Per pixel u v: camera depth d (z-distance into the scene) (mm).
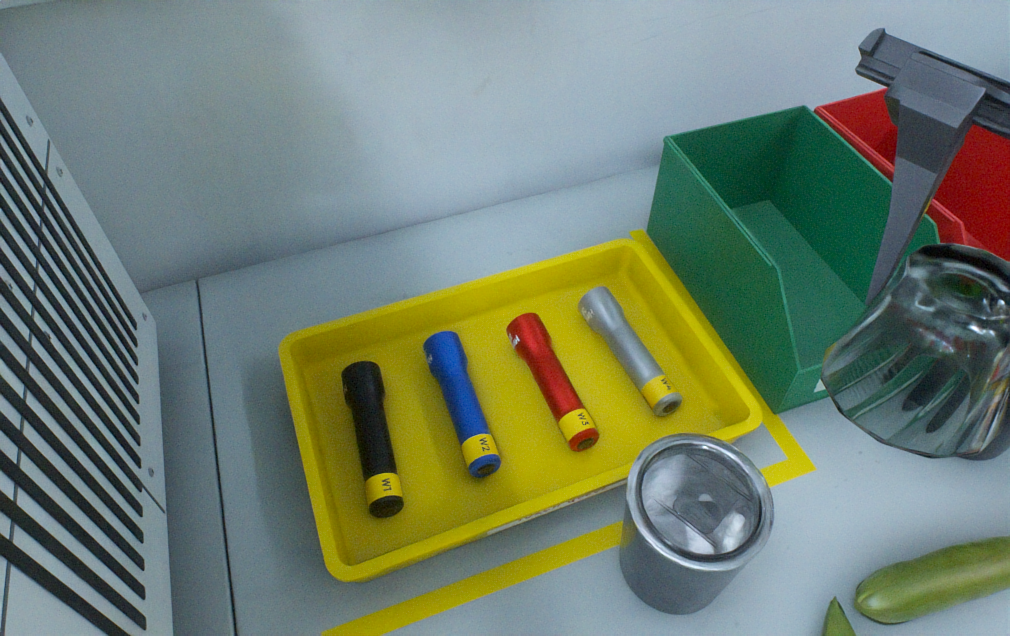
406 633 479
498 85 687
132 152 605
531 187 798
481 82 678
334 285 691
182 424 588
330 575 505
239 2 550
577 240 731
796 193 721
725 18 726
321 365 620
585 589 498
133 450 467
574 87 721
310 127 648
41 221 420
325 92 628
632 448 567
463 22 627
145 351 564
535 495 541
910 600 455
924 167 271
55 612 312
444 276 698
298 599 494
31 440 334
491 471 544
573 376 613
